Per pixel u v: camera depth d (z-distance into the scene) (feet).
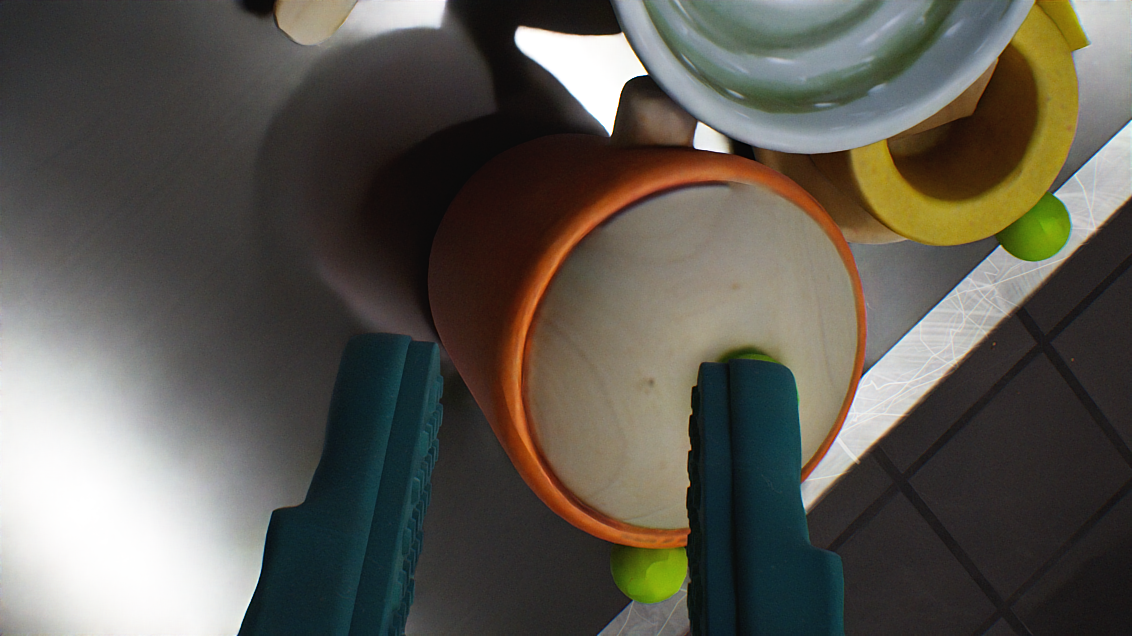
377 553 0.688
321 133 1.325
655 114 1.223
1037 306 5.299
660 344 1.139
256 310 1.338
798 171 1.425
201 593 1.372
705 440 0.746
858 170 1.336
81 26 1.255
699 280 1.145
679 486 1.174
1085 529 5.525
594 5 1.371
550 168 1.255
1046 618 5.547
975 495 5.373
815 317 1.175
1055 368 5.366
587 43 1.375
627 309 1.142
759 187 1.191
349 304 1.360
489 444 1.422
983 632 5.489
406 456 0.733
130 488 1.337
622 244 1.153
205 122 1.297
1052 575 5.520
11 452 1.304
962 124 1.427
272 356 1.350
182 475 1.348
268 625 0.654
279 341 1.349
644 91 1.227
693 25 1.217
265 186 1.320
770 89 1.238
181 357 1.328
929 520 5.345
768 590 0.673
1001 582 5.467
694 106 1.187
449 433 1.409
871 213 1.354
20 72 1.249
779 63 1.248
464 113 1.356
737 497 0.715
